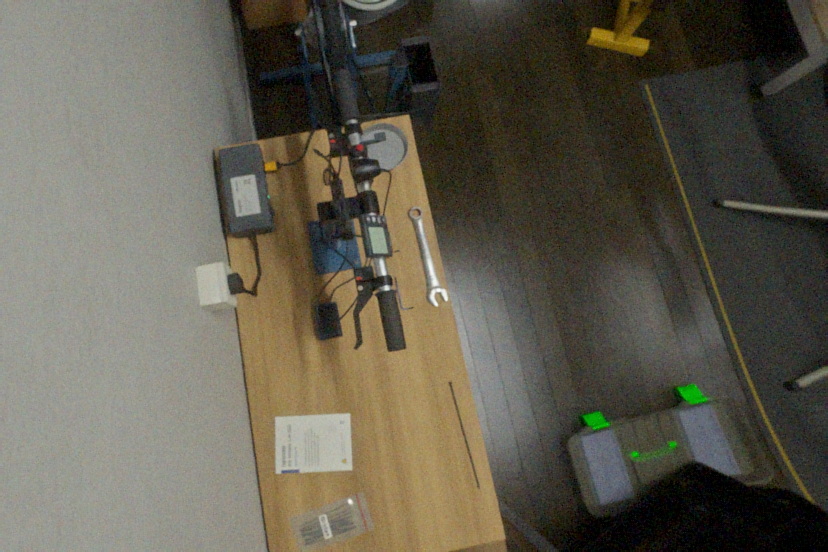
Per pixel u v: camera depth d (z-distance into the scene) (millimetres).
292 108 2036
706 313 1856
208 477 711
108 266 522
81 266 467
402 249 1086
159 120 789
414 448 1000
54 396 388
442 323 1052
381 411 1015
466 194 1957
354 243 1083
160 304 649
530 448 1758
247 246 1088
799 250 1902
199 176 979
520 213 1940
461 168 1980
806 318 1848
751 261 1893
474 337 1839
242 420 965
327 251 1079
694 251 1904
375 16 2105
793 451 1754
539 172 1975
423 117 1244
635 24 1938
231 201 1058
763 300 1862
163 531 534
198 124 1053
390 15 2126
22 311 369
